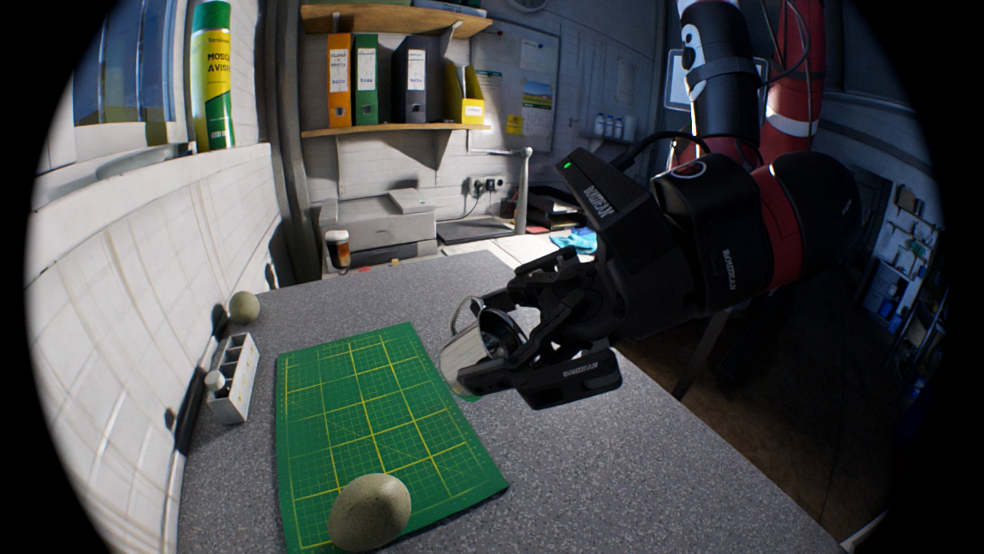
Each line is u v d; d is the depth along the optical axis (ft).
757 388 4.363
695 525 0.589
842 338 5.423
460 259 2.245
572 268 0.727
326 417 0.941
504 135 4.548
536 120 4.675
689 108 1.772
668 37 4.865
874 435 2.237
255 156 1.205
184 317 0.905
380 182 4.005
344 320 1.494
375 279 1.912
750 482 0.662
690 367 1.978
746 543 0.472
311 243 3.699
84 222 0.169
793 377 4.437
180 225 0.945
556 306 0.644
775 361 4.993
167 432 0.576
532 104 4.491
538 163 5.157
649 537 0.592
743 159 0.610
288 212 3.349
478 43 3.584
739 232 0.416
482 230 4.105
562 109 4.838
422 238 3.326
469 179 4.602
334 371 1.153
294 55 2.469
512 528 0.662
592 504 0.717
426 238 3.351
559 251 0.818
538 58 4.107
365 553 0.554
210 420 0.798
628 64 4.983
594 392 0.493
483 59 3.752
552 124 4.862
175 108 0.865
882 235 5.794
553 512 0.704
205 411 0.825
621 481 0.778
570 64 4.444
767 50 6.552
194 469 0.599
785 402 3.886
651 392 1.121
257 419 0.871
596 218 0.364
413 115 2.945
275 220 3.008
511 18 3.589
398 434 0.924
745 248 0.419
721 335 6.020
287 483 0.680
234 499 0.574
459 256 2.294
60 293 0.220
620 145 5.943
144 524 0.268
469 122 3.414
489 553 0.594
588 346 0.572
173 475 0.511
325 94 3.047
